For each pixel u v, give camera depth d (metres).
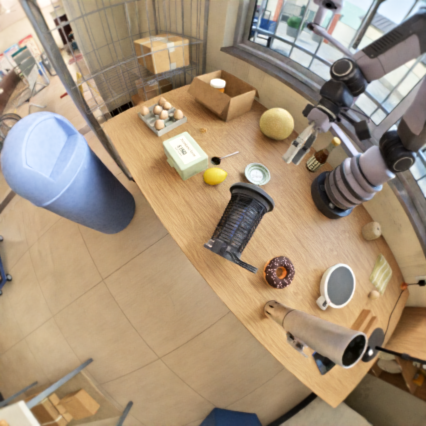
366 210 0.580
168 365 0.914
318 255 0.500
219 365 0.942
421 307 0.348
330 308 0.434
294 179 0.598
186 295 1.134
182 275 1.184
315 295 0.451
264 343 0.394
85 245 1.190
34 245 1.114
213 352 0.983
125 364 0.871
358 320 0.398
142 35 1.042
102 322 0.984
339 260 0.496
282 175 0.599
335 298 0.412
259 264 0.482
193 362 0.941
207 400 0.796
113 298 1.070
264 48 0.589
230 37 0.611
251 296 0.447
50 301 0.959
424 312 0.309
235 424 0.561
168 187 0.550
